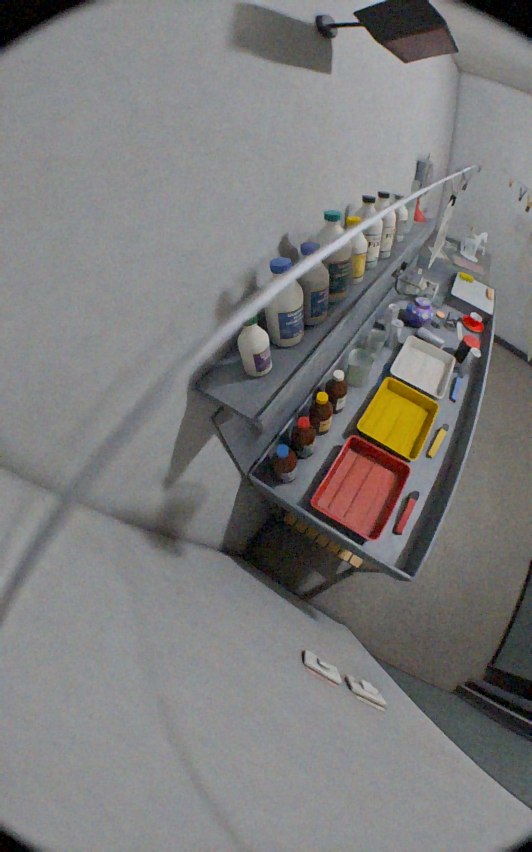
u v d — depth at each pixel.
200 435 0.610
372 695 0.353
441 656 1.197
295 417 1.036
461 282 1.428
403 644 1.287
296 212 0.451
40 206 0.140
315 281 0.449
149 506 0.567
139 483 0.503
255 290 0.502
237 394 0.480
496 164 0.961
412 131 0.569
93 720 0.077
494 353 2.247
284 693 0.251
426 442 1.053
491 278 1.847
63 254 0.194
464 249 1.712
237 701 0.187
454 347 1.286
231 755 0.108
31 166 0.101
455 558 1.485
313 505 0.925
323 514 0.969
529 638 0.889
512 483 1.642
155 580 0.356
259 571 1.456
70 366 0.276
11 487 0.224
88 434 0.349
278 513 1.456
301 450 1.004
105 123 0.121
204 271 0.375
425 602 1.390
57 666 0.096
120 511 0.488
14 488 0.229
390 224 0.571
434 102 0.517
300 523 1.492
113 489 0.445
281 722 0.182
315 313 0.515
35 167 0.106
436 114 0.610
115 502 0.464
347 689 0.361
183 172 0.236
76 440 0.333
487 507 1.600
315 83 0.223
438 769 0.134
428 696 0.778
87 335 0.276
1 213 0.110
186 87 0.137
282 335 0.492
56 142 0.101
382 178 0.630
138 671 0.149
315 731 0.186
